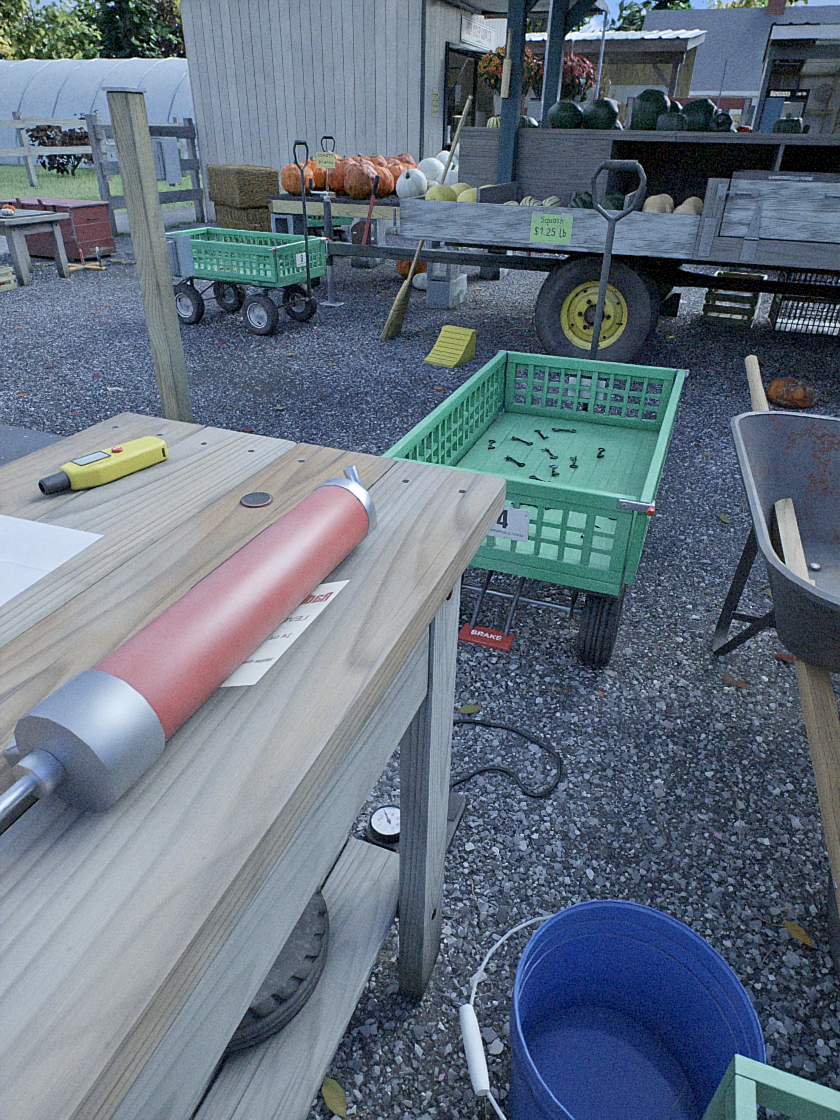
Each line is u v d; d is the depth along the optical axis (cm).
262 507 67.3
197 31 878.5
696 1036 96.2
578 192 401.3
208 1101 79.7
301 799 40.3
